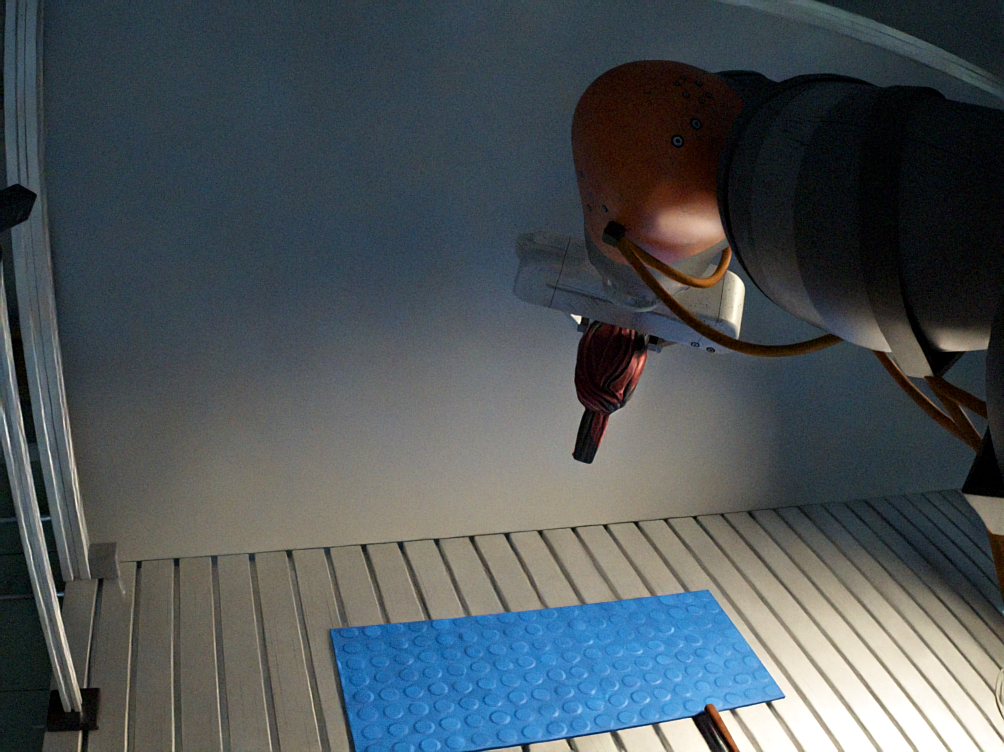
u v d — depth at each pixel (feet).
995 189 0.896
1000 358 0.722
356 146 3.185
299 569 3.929
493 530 4.227
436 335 3.655
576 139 1.732
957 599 3.807
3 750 5.012
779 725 3.114
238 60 2.925
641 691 3.278
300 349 3.570
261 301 3.432
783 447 4.336
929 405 1.412
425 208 3.365
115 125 2.953
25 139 2.786
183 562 3.935
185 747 2.968
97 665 3.303
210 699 3.187
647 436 4.126
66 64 2.784
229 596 3.736
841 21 3.076
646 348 2.583
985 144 0.896
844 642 3.545
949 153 0.935
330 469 3.883
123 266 3.241
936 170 0.949
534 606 3.755
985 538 4.318
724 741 2.995
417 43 3.014
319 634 3.547
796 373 4.114
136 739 2.981
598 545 4.179
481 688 3.284
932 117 0.965
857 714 3.142
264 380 3.607
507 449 4.009
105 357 3.413
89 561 3.734
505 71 3.128
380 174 3.260
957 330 1.058
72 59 2.780
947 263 0.990
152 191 3.116
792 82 1.221
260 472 3.822
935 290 1.023
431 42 3.021
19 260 3.009
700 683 3.316
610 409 2.583
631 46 3.145
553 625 3.624
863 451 4.478
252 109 3.034
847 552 4.175
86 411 3.512
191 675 3.294
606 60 3.163
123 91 2.892
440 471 3.999
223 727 3.119
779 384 4.127
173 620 3.622
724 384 4.061
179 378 3.526
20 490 2.555
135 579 3.831
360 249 3.402
